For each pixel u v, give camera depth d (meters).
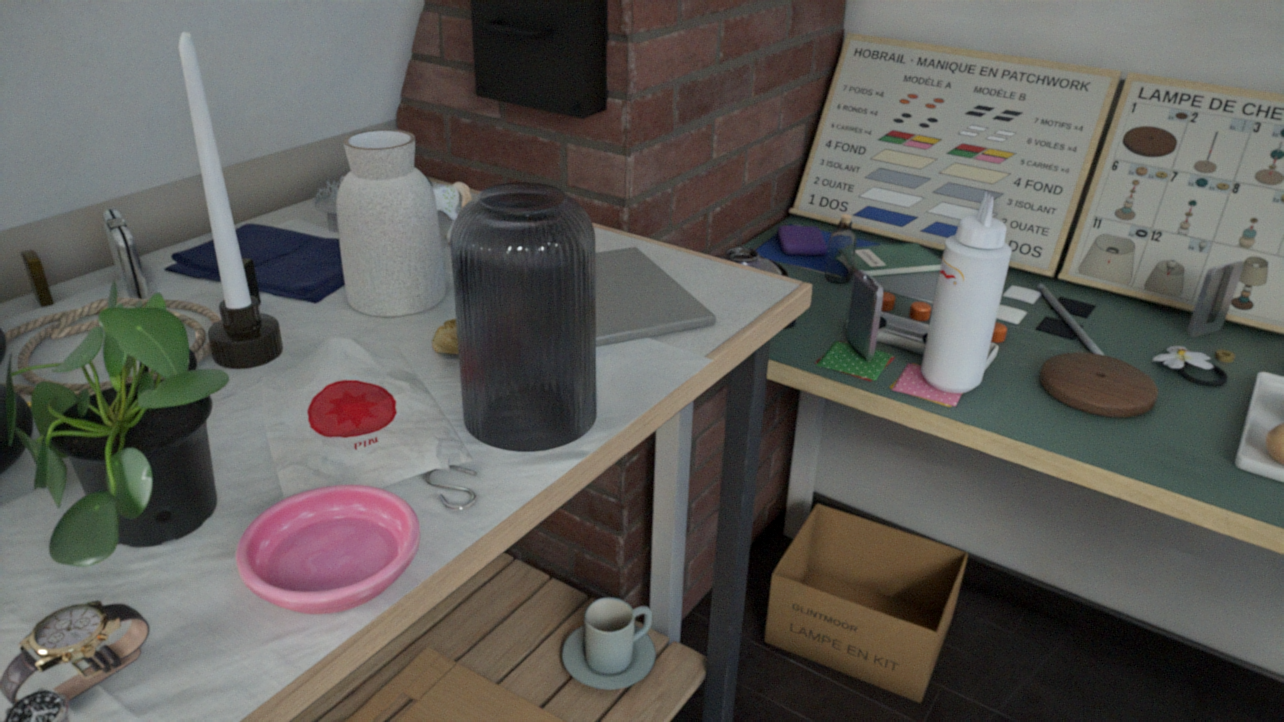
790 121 1.604
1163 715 1.691
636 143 1.243
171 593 0.664
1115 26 1.438
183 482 0.694
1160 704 1.713
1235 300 1.335
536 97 1.222
